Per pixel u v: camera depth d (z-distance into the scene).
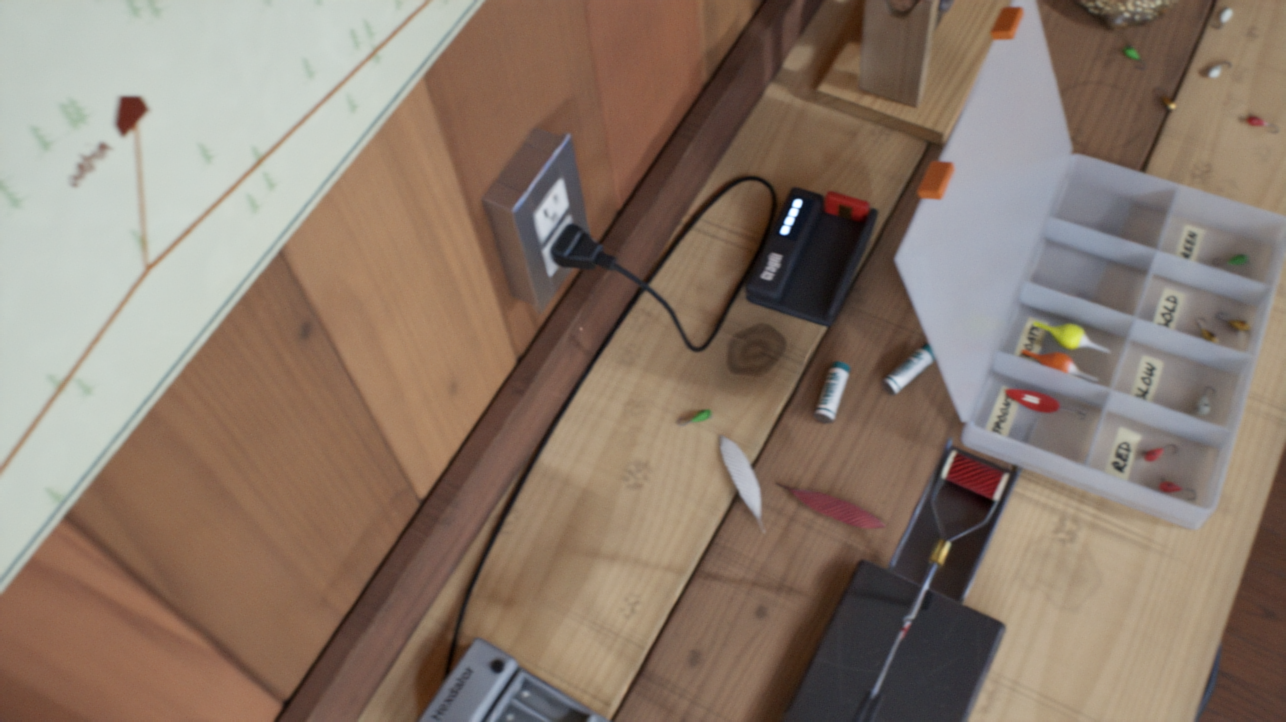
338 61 0.589
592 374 0.987
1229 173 1.044
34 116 0.444
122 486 0.572
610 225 0.979
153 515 0.601
